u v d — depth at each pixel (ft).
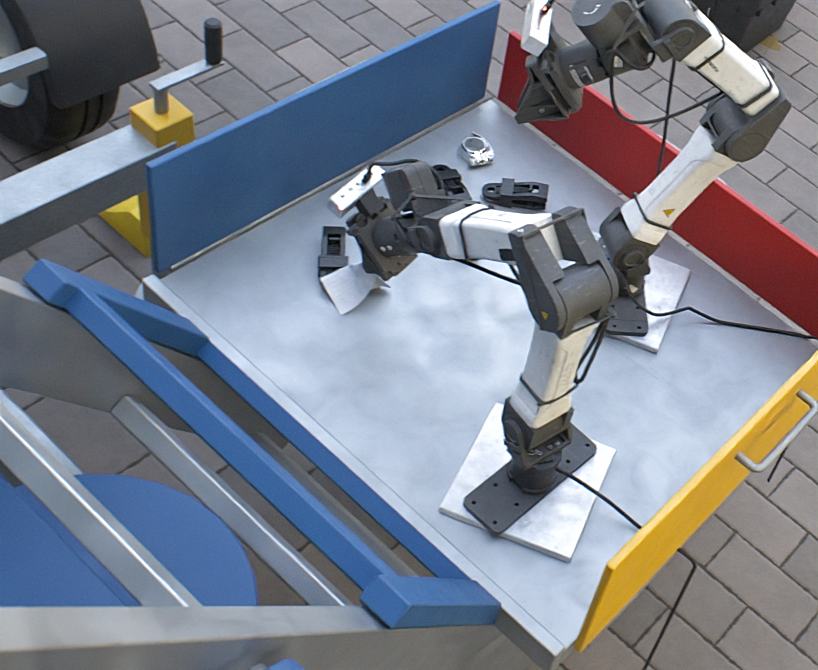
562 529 5.366
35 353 4.669
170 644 2.818
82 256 7.706
